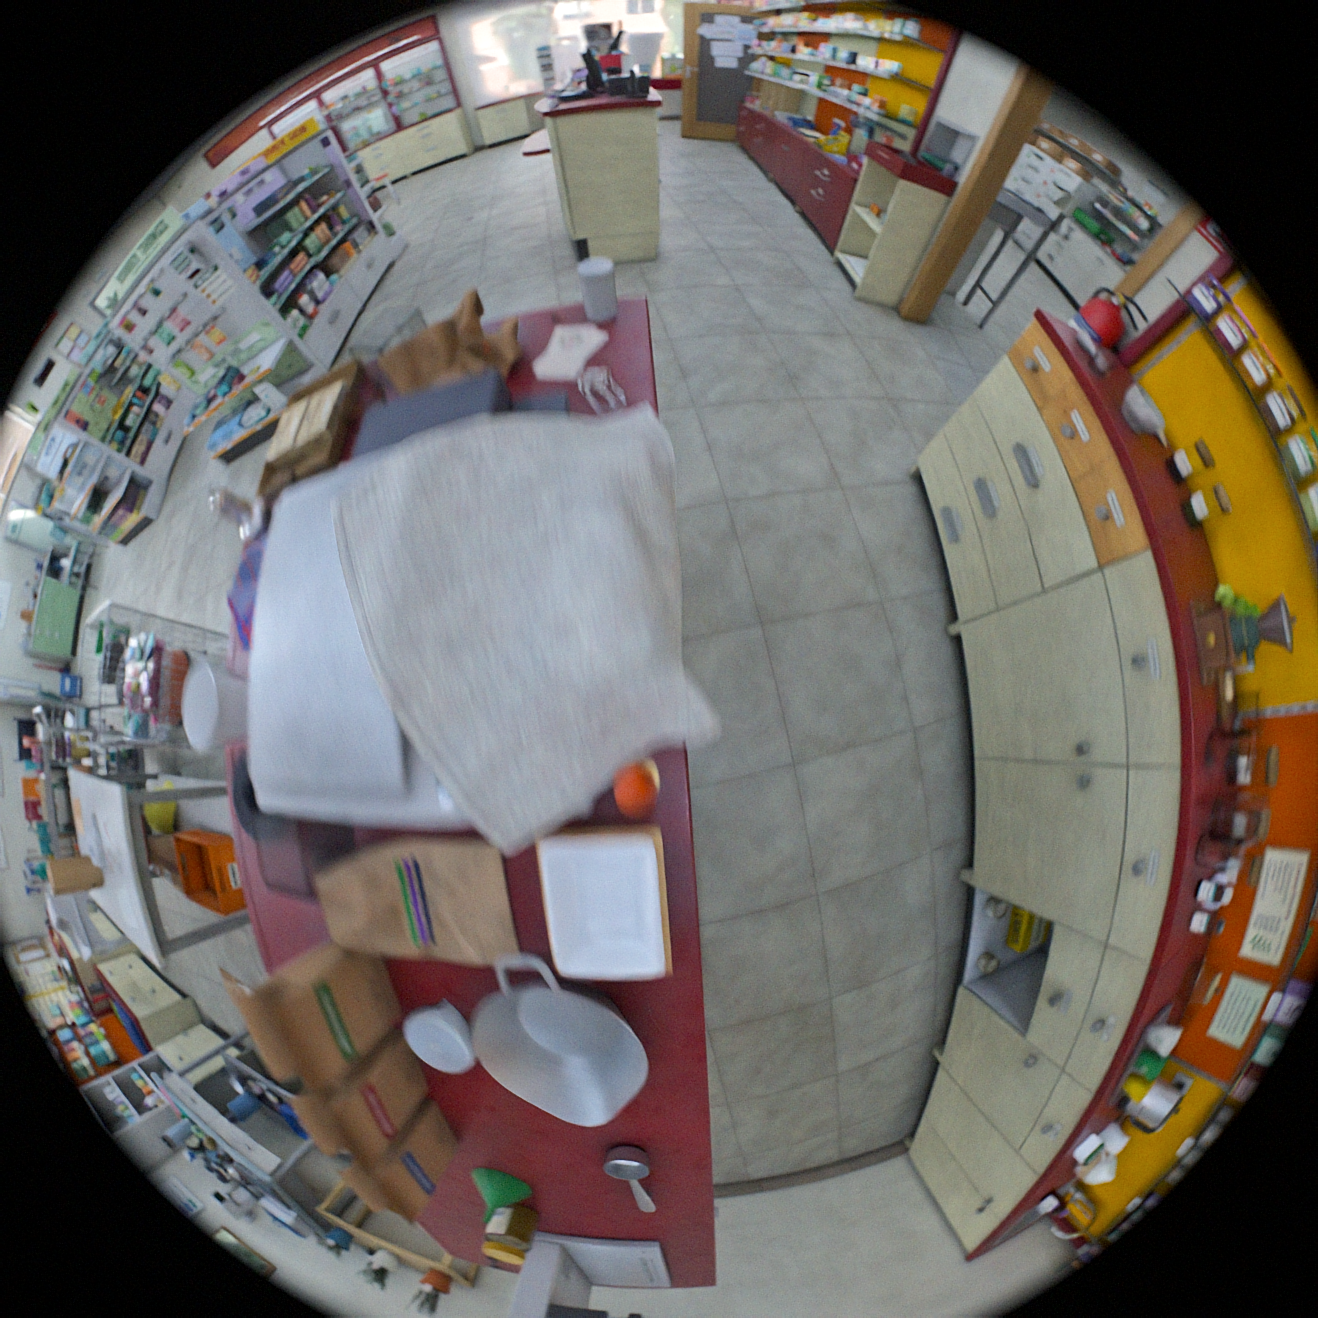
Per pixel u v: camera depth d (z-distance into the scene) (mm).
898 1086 1076
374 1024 262
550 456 323
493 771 278
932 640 1285
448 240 1634
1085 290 1384
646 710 286
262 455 1428
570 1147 288
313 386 379
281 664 255
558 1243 230
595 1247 231
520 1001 312
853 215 1157
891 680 1271
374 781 245
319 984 220
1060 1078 431
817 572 1311
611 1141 291
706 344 1432
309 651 256
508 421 312
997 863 979
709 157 1815
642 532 334
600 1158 286
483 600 290
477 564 291
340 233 1039
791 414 1386
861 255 1430
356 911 269
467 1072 302
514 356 366
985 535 989
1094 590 619
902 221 927
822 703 1264
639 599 280
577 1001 313
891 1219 555
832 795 1232
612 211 1172
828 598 1301
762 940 1181
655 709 282
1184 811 353
